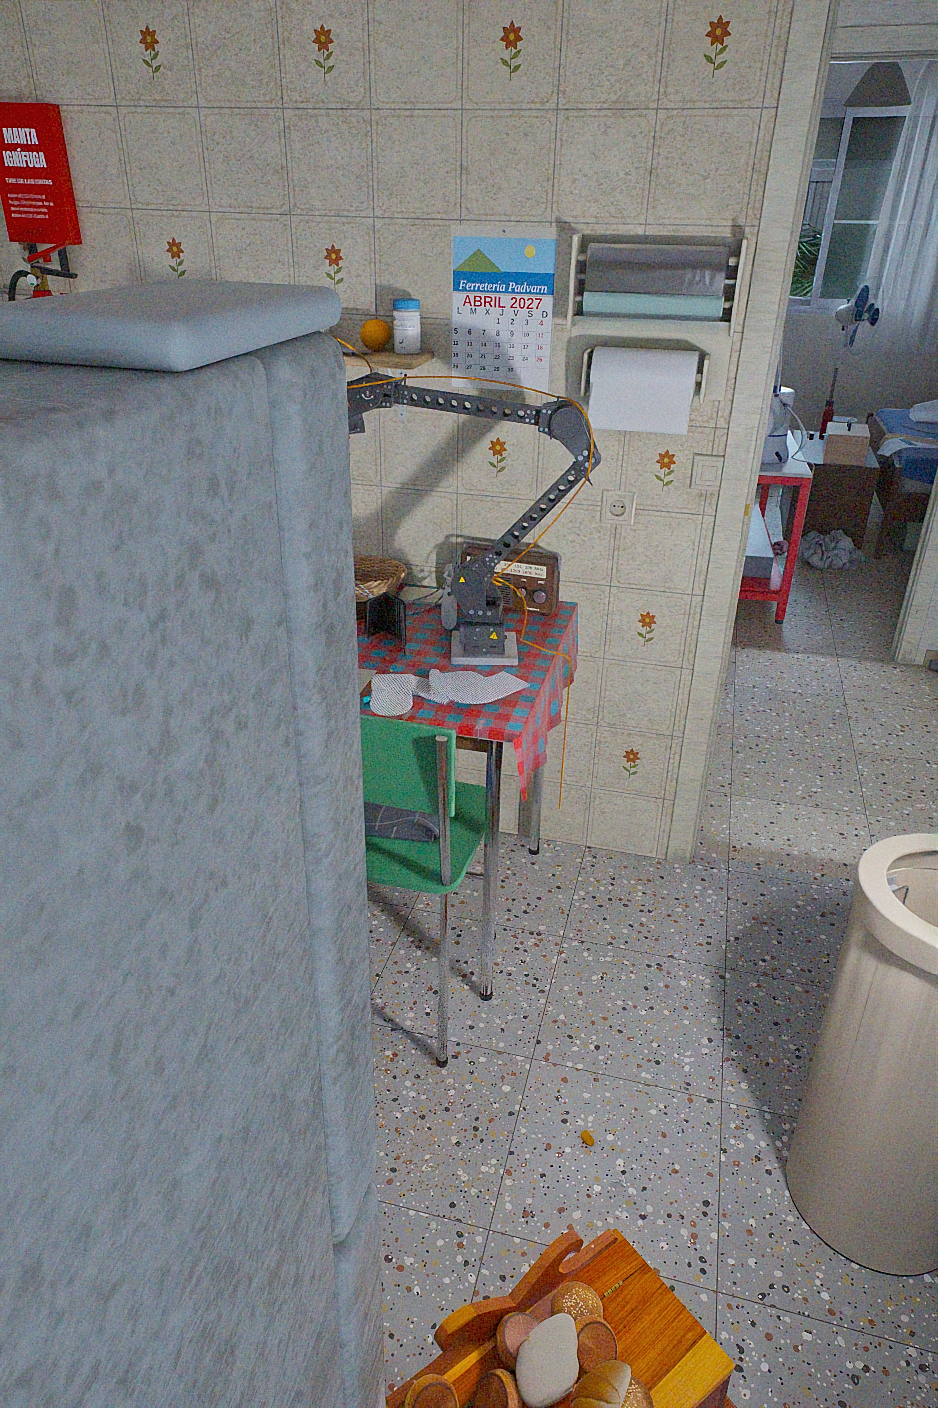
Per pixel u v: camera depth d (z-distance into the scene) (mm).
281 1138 354
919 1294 1671
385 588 2361
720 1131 1942
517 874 2654
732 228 1984
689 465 2217
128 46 2125
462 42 1960
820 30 1800
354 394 1894
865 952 1504
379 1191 1813
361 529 2502
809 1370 1561
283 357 278
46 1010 203
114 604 206
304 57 2045
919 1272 1693
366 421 2366
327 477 311
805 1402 1521
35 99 2226
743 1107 1994
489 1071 2060
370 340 2186
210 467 238
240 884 288
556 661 2161
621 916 2508
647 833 2703
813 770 3166
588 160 1995
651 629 2423
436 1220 1765
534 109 1979
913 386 6576
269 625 283
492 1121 1951
